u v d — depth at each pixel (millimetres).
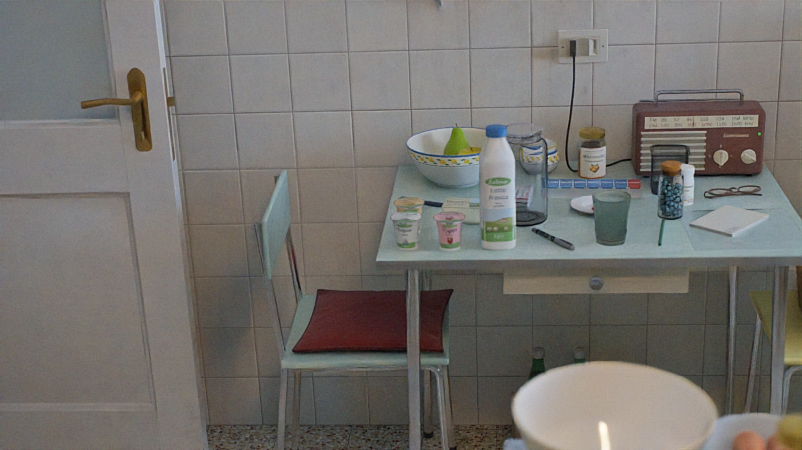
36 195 2930
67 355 3076
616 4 2978
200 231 3267
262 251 2716
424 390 3307
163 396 3093
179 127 3169
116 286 2999
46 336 3062
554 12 2995
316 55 3076
